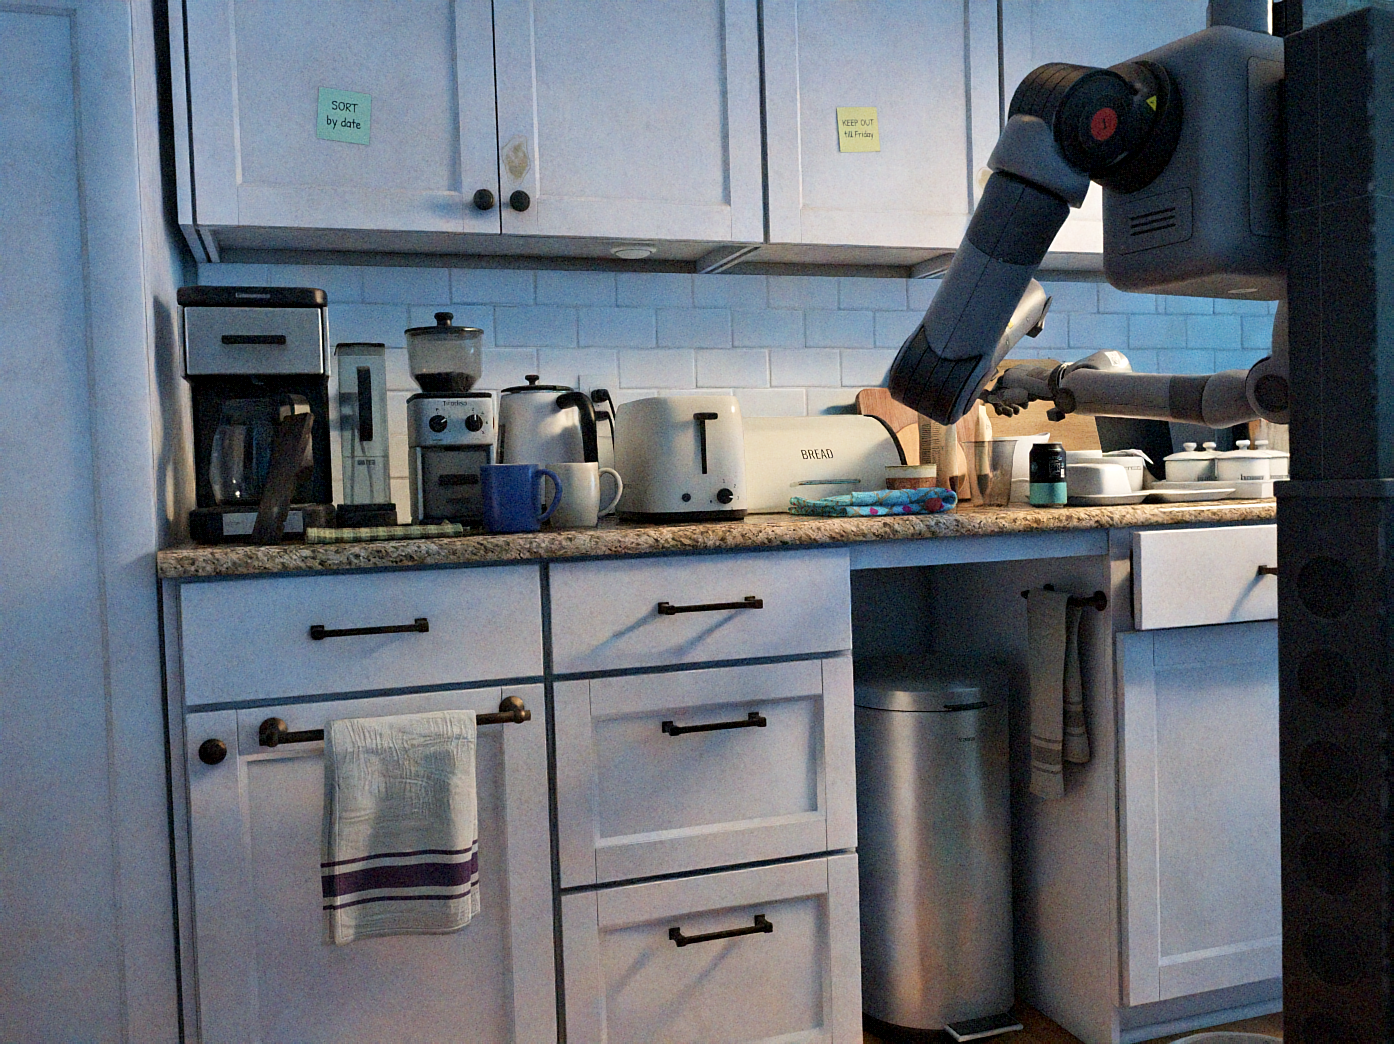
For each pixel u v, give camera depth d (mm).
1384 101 1092
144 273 1501
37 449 1456
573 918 1642
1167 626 1885
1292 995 1180
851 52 2079
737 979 1729
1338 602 1118
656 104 1972
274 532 1522
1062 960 2097
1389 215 1099
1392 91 1097
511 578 1603
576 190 1934
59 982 1480
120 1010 1502
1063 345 2590
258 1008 1524
